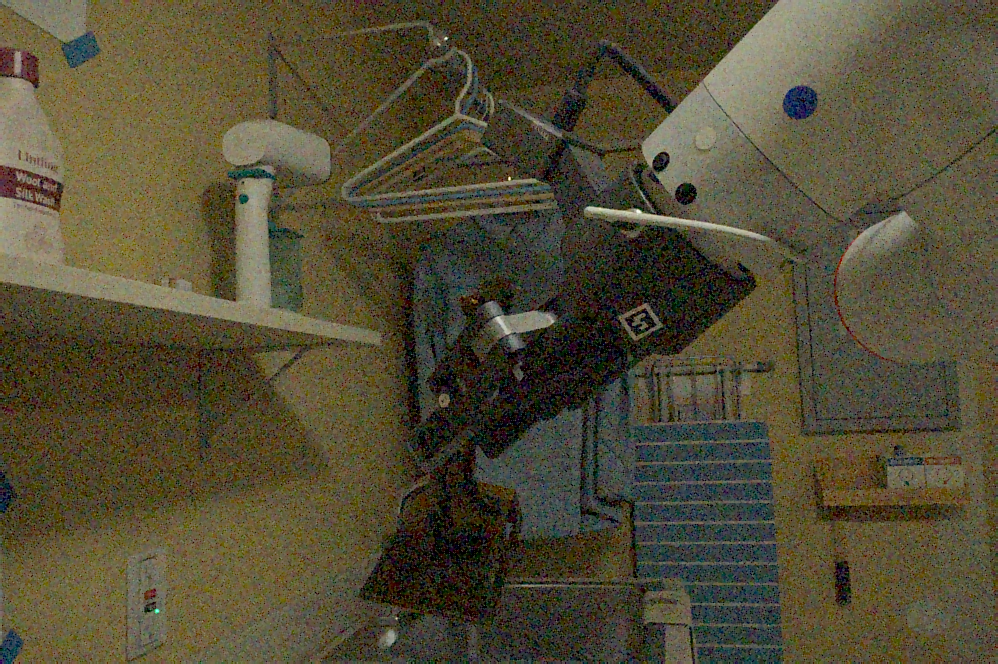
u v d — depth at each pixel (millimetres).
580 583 1741
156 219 1006
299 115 1438
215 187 1147
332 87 1598
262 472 1235
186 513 1034
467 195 1367
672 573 2122
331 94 1590
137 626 920
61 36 857
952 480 1978
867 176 288
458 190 1325
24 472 777
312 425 1420
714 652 2087
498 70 2236
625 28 2011
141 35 997
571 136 372
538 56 2155
